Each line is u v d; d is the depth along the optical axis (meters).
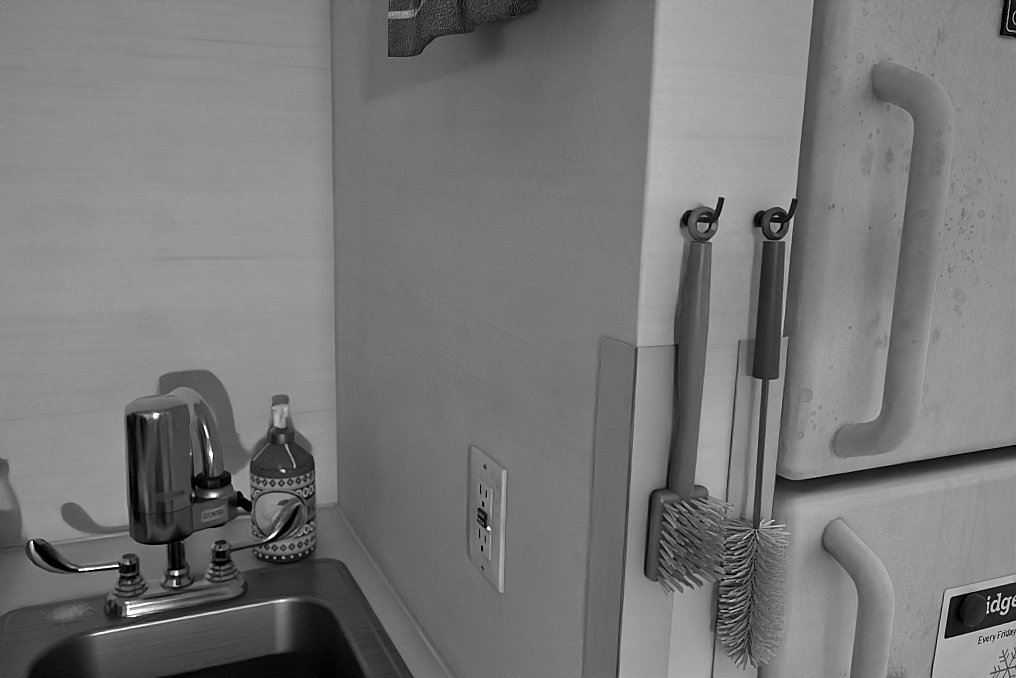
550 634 0.670
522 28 0.651
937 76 0.631
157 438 0.813
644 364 0.535
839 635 0.705
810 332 0.631
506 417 0.721
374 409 1.095
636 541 0.560
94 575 1.072
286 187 1.201
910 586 0.732
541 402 0.660
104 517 1.182
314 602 1.022
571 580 0.632
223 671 1.005
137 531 0.831
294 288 1.233
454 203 0.800
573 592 0.631
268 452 1.105
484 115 0.726
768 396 0.585
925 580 0.739
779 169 0.554
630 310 0.538
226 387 1.219
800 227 0.625
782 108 0.546
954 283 0.682
